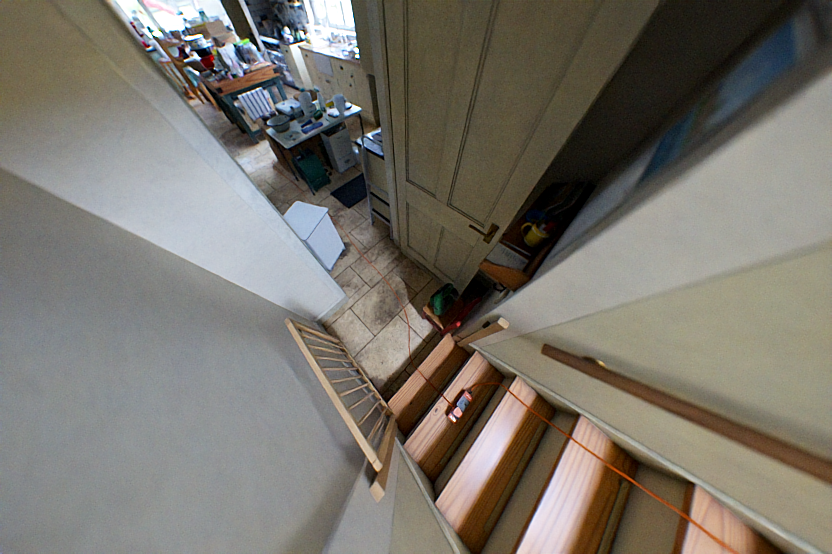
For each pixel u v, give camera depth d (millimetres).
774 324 259
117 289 398
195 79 3909
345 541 383
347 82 3343
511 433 932
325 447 588
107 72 392
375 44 824
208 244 738
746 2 405
